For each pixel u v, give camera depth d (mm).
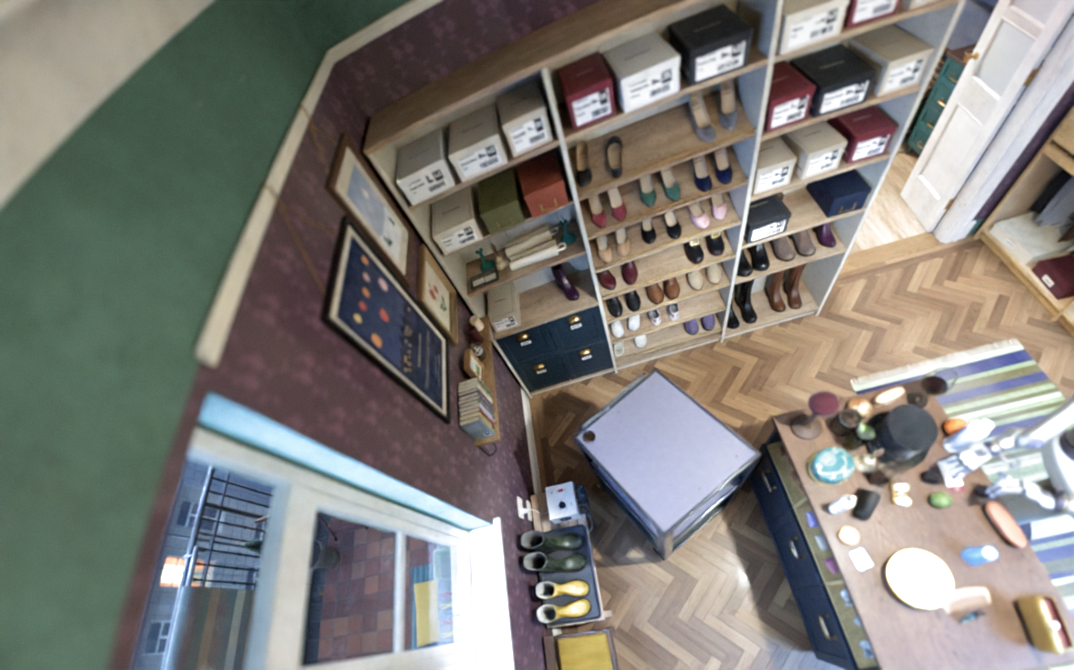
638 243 2167
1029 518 1653
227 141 856
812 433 1666
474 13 1367
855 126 1705
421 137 1700
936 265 2683
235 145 878
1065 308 2190
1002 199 2375
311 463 1033
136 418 572
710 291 2480
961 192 2462
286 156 1034
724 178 1830
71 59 524
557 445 3082
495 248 2150
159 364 623
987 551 1253
